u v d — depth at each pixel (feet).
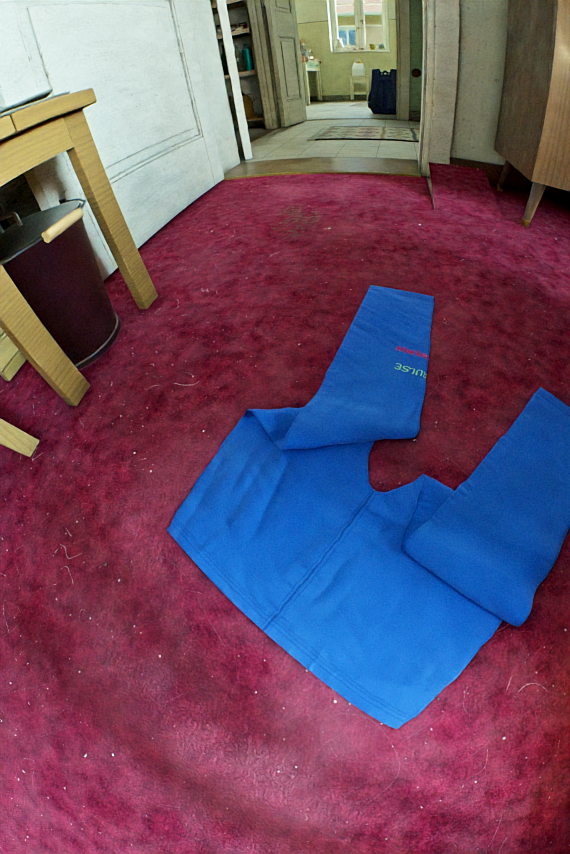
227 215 3.092
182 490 1.311
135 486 1.338
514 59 1.810
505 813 0.466
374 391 1.506
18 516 1.275
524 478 1.172
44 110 0.904
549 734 0.611
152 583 1.085
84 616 1.004
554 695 0.691
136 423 1.548
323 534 1.148
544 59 1.320
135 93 2.113
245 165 4.509
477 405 1.417
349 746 0.720
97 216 1.575
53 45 1.130
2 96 1.033
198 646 0.946
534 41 1.341
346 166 3.917
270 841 0.513
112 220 1.647
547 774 0.517
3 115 0.760
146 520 1.241
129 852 0.425
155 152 2.700
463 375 1.529
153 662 0.910
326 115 8.798
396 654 0.877
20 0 0.655
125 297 2.317
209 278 2.299
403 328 1.750
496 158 3.048
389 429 1.332
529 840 0.361
